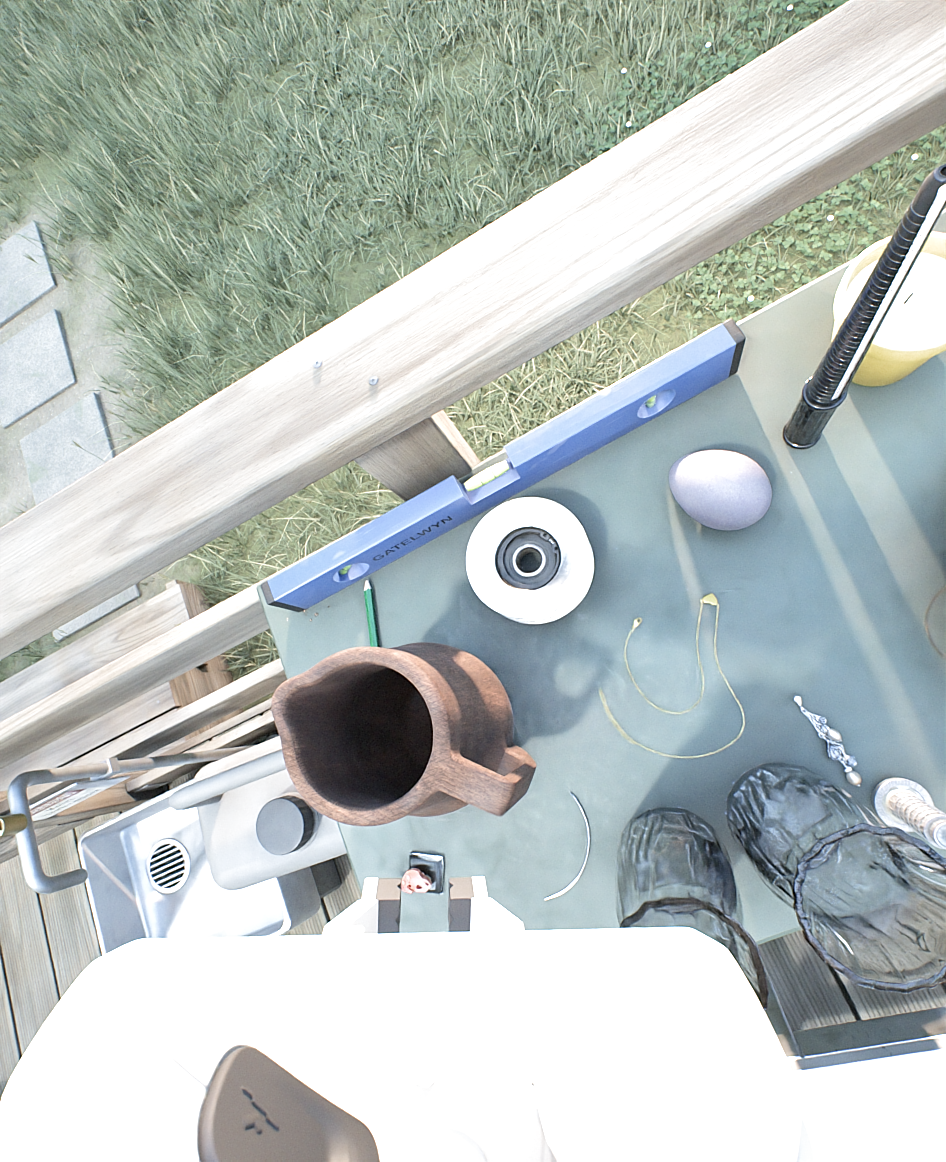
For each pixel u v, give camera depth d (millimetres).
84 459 2380
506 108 2103
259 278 2277
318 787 367
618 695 494
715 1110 142
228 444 441
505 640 527
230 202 2394
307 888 1160
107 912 1210
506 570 507
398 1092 136
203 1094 81
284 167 2319
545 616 499
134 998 168
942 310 418
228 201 2379
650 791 476
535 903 486
